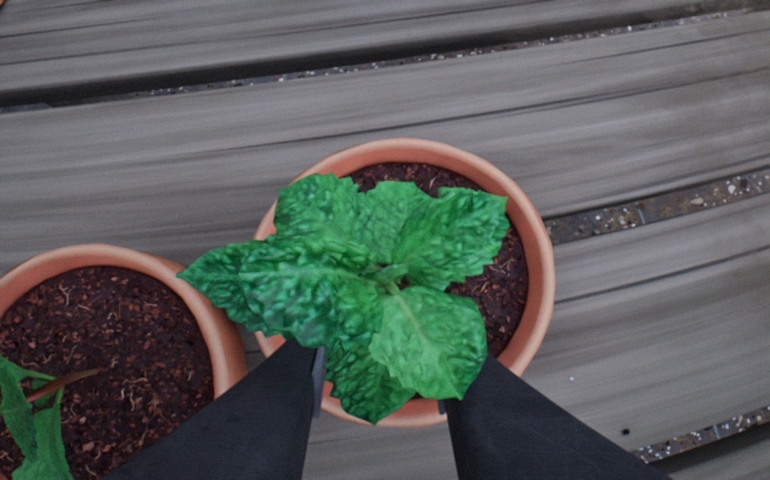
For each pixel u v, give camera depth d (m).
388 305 0.067
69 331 0.123
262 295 0.053
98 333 0.123
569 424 0.063
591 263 0.199
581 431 0.062
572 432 0.061
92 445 0.106
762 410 0.709
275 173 0.216
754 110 0.240
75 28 0.253
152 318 0.127
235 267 0.078
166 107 0.231
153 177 0.212
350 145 0.225
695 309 0.188
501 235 0.091
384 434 0.161
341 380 0.079
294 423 0.064
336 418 0.163
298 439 0.062
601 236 0.206
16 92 0.234
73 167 0.212
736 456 0.156
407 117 0.234
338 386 0.078
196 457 0.053
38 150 0.215
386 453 0.157
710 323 0.185
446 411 0.077
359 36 0.258
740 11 1.185
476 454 0.058
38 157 0.213
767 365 0.174
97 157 0.215
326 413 0.164
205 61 0.246
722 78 0.250
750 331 0.182
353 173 0.157
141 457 0.052
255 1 0.268
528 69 0.250
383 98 0.239
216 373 0.117
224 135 0.225
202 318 0.124
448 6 0.270
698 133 0.233
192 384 0.119
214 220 0.203
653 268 0.198
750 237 0.205
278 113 0.232
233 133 0.226
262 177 0.215
